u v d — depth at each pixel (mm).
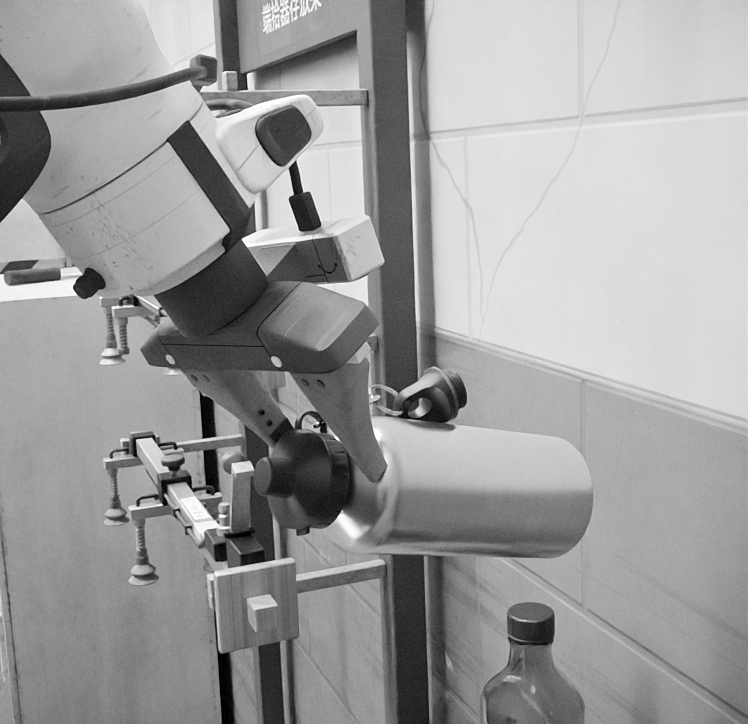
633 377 776
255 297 475
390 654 1151
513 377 950
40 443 2060
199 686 2253
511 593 995
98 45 403
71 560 2114
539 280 890
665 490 753
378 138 1050
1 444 2033
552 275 869
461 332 1042
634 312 767
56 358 2049
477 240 990
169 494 1359
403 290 1083
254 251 530
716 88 662
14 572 2076
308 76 1407
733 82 647
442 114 1035
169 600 2201
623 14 745
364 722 1450
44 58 394
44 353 2039
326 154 1370
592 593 859
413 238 1131
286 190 1553
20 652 2102
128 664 2188
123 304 1579
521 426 945
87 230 429
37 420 2052
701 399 705
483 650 1066
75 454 2088
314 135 489
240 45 1595
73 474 2092
